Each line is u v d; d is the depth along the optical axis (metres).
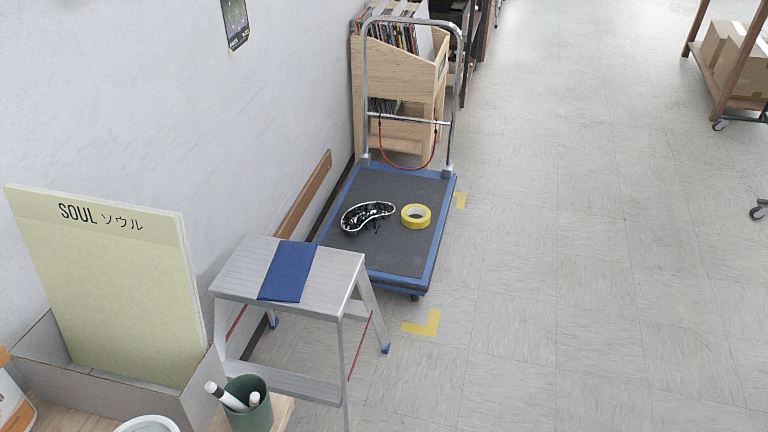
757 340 1.920
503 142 2.956
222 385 0.889
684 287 2.118
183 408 0.775
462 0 3.125
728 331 1.950
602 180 2.680
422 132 2.622
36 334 0.861
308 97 2.003
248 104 1.544
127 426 0.659
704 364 1.840
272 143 1.753
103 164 1.012
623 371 1.817
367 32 2.316
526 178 2.691
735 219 2.447
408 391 1.754
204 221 1.411
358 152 2.680
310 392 1.435
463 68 3.244
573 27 4.327
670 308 2.034
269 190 1.792
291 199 2.005
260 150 1.673
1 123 0.792
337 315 1.284
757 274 2.176
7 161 0.812
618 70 3.693
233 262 1.422
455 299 2.064
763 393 1.754
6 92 0.792
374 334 1.933
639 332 1.945
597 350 1.883
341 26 2.241
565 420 1.677
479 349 1.884
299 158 2.016
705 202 2.545
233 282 1.366
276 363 1.835
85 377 0.791
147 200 1.161
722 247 2.301
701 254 2.266
